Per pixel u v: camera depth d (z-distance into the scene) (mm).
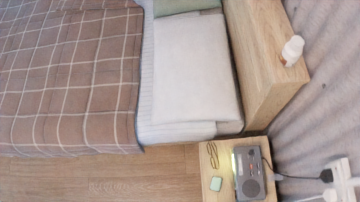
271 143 1129
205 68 1099
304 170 781
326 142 626
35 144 1190
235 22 1130
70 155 1321
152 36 1390
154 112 1094
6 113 1280
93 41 1404
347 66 495
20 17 1636
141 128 1152
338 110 545
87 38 1422
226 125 1127
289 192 931
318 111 656
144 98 1227
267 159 1006
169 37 1210
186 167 1580
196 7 1356
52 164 1708
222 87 1063
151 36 1391
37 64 1399
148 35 1397
